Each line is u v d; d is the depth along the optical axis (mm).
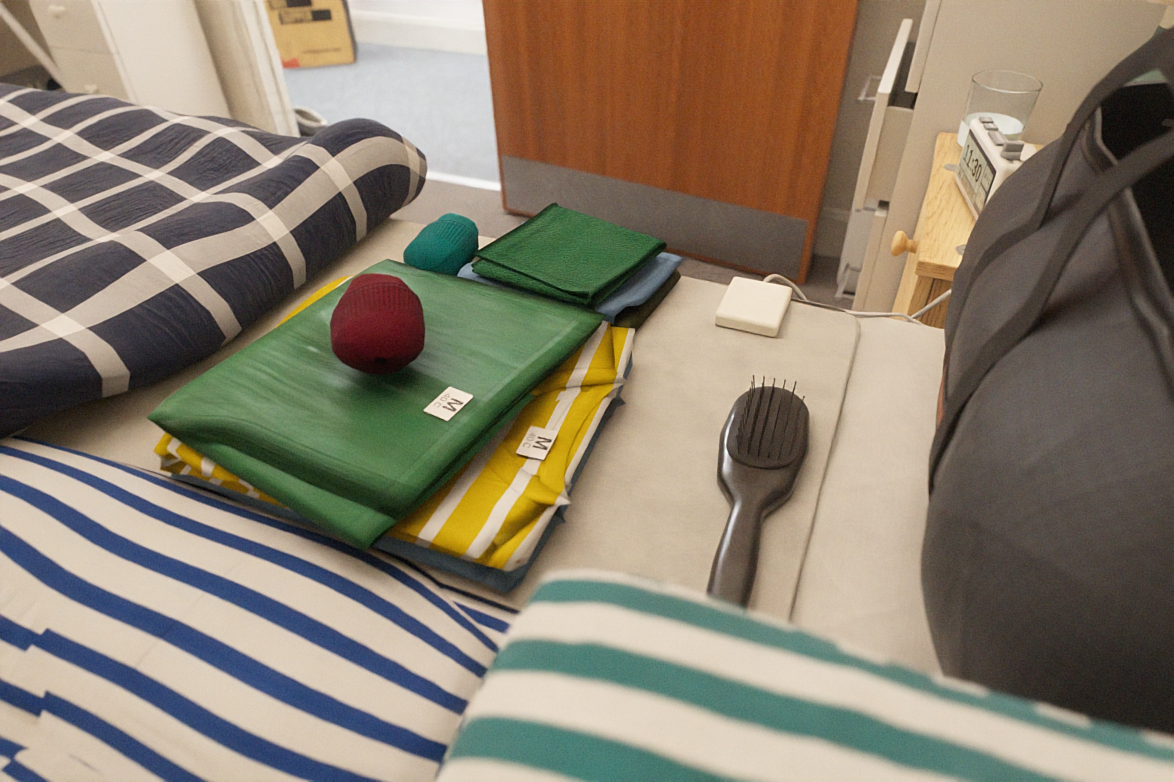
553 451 551
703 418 616
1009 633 297
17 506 491
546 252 733
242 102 2315
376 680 419
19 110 1000
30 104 1008
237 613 448
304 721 396
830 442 591
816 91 1465
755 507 519
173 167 863
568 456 549
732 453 558
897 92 1340
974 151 822
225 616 445
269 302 725
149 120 948
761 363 668
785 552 512
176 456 540
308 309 638
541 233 762
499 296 667
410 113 2647
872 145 1069
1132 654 259
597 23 1606
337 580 477
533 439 557
